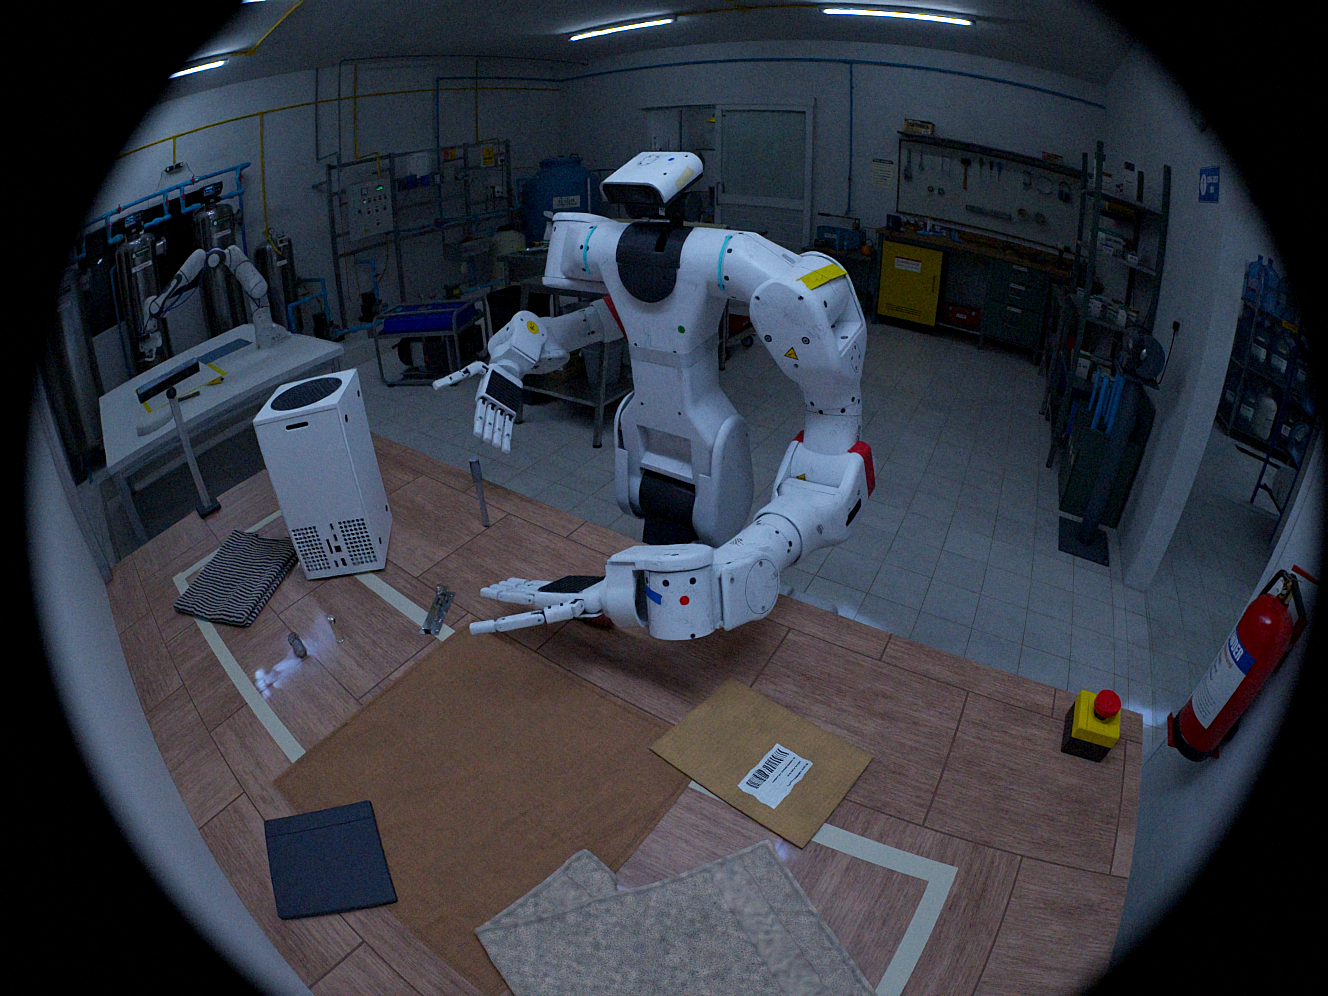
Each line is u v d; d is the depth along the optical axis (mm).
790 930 432
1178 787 864
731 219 5948
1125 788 498
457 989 361
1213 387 1436
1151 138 1960
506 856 504
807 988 374
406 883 456
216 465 2925
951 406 3521
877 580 2117
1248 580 1881
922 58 4022
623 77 5690
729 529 1090
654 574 647
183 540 937
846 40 4263
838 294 762
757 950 416
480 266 6279
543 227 5976
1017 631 1836
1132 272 2608
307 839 468
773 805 562
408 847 495
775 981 384
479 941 413
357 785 553
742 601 670
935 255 4481
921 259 4570
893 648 760
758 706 683
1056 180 3932
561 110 6315
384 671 713
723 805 569
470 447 3023
